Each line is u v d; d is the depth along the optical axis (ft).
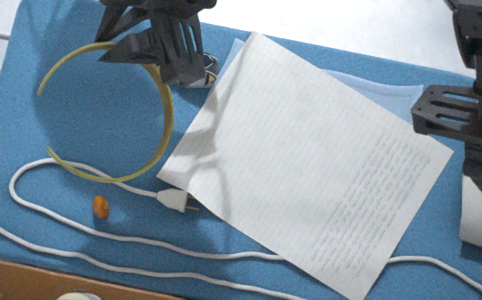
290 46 3.444
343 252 3.286
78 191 3.338
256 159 3.358
